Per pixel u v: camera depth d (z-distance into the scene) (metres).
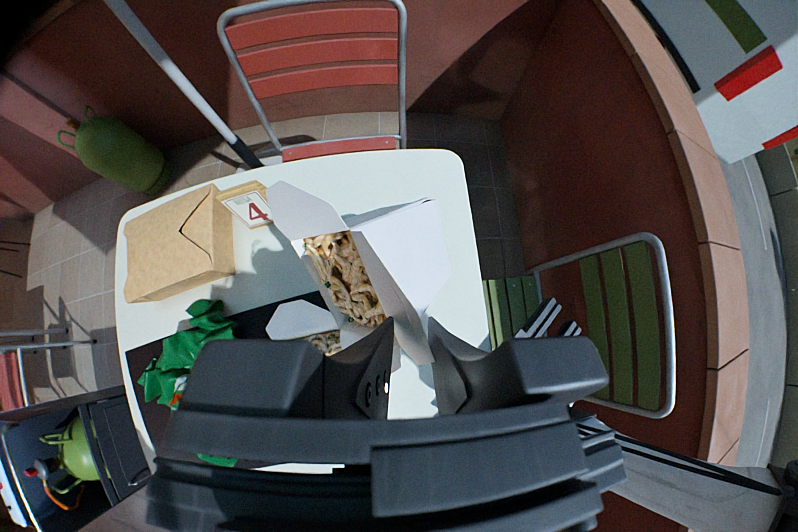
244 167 0.780
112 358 0.596
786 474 0.073
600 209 0.671
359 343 0.084
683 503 0.116
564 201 0.839
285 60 0.316
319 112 0.924
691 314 0.435
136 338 0.226
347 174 0.341
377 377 0.082
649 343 0.456
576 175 0.740
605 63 0.459
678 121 0.359
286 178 0.312
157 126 0.514
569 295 0.908
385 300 0.133
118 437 0.354
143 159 0.501
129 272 0.177
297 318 0.217
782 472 0.083
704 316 0.403
